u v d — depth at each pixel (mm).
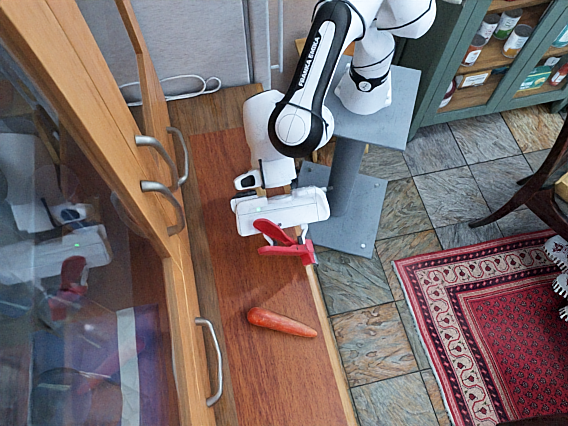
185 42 1095
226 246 1037
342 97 1393
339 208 2004
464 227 2090
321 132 738
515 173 2226
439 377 1788
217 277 1004
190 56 1136
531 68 1977
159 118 990
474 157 2264
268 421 877
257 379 910
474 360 1820
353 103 1364
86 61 487
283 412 885
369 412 1732
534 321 1896
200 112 1210
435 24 1781
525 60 1915
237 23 1081
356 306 1912
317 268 1985
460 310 1908
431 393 1767
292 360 928
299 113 722
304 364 925
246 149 1159
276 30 1917
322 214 904
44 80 374
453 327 1877
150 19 1018
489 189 2182
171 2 993
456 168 2233
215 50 1137
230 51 1151
